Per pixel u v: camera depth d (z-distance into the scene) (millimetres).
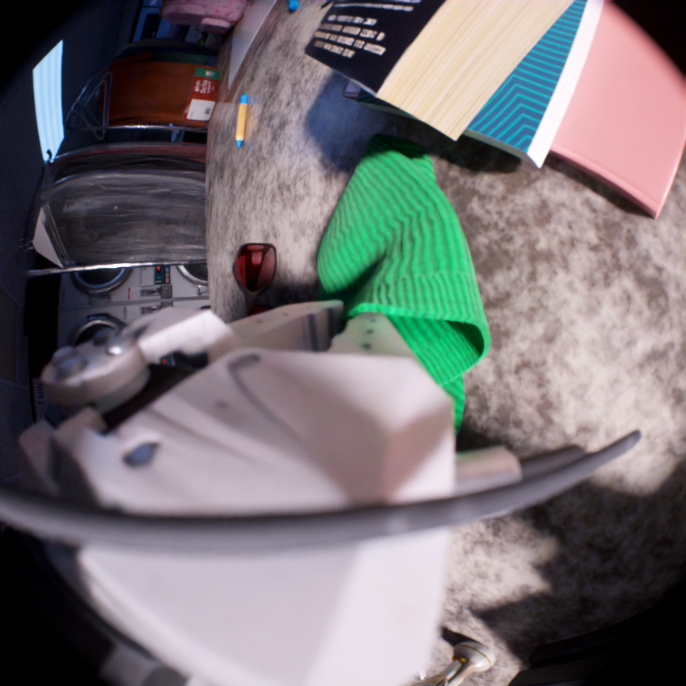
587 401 93
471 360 113
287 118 283
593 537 81
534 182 102
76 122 1678
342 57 90
